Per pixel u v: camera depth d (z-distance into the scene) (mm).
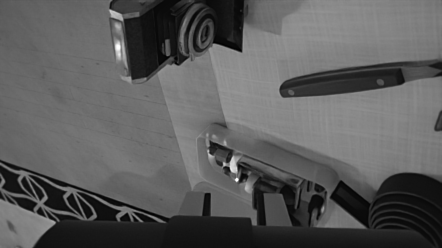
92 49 2255
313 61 531
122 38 474
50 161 3088
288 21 520
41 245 72
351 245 73
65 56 2394
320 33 508
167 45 506
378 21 468
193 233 73
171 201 2612
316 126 578
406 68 467
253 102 609
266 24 536
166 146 2368
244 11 531
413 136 517
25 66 2632
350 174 591
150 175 2580
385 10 459
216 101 643
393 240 75
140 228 78
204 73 626
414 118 505
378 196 545
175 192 2545
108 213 3055
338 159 588
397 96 501
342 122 555
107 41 2170
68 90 2543
